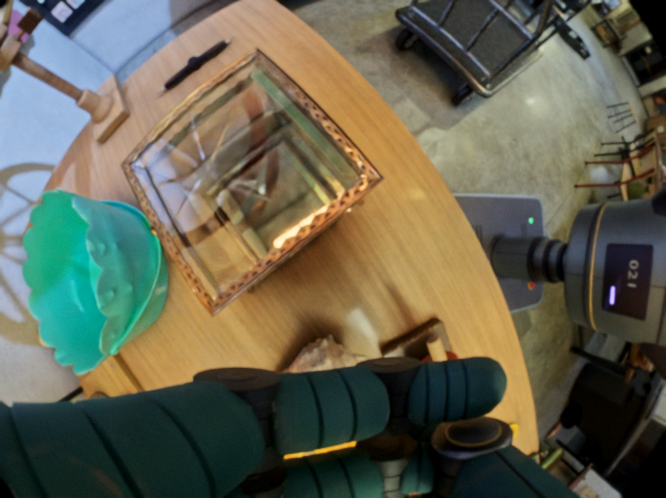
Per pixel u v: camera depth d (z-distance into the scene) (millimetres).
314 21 1088
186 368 264
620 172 1089
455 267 260
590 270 302
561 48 1059
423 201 258
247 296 262
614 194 1098
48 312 164
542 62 1075
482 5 788
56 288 190
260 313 262
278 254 155
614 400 539
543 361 1135
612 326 229
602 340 1134
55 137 442
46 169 386
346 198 154
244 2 251
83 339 193
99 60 875
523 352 1133
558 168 1102
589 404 824
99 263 145
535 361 1135
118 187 259
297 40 254
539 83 1084
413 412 65
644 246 144
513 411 266
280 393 60
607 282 247
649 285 121
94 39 690
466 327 262
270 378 65
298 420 55
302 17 1087
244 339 263
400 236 259
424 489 53
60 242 198
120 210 218
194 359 264
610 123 1074
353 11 1084
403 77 1097
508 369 263
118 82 246
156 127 153
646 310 122
